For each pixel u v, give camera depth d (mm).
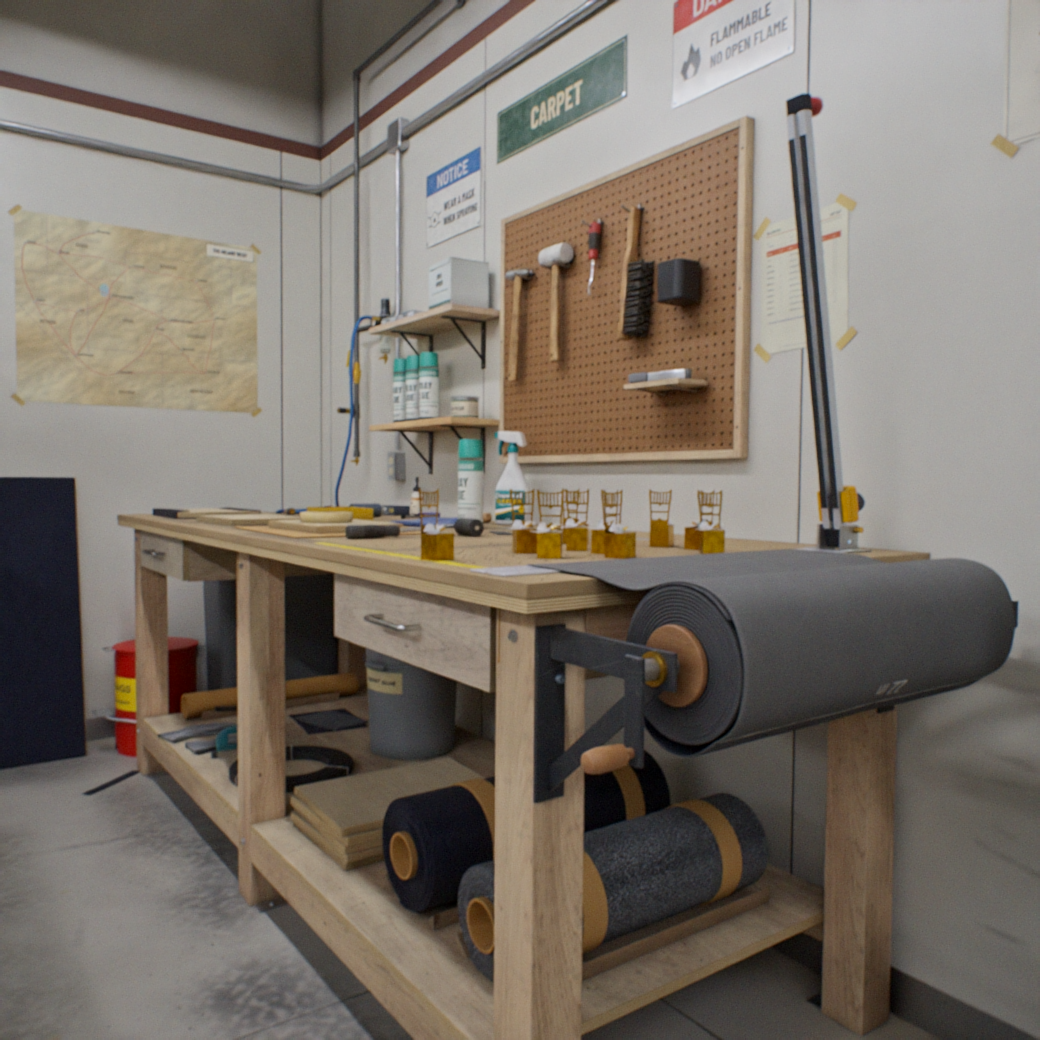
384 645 1480
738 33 1948
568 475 2475
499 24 2711
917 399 1626
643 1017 1667
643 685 953
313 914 1767
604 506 1432
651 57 2174
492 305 2772
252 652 2063
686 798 2126
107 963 1839
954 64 1558
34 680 3139
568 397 2428
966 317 1549
